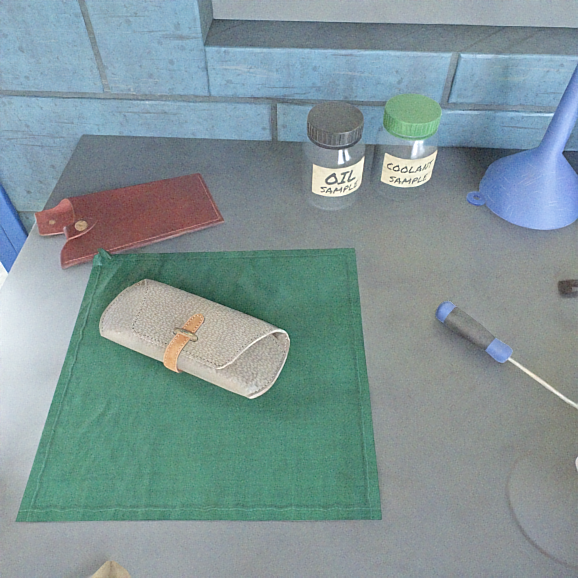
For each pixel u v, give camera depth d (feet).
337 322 1.632
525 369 1.501
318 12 2.053
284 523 1.263
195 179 2.058
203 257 1.808
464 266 1.783
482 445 1.384
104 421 1.428
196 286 1.726
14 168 2.454
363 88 2.040
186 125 2.218
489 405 1.457
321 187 1.868
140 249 1.840
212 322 1.525
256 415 1.436
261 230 1.897
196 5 1.843
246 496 1.299
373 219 1.931
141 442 1.388
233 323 1.522
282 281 1.738
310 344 1.581
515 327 1.623
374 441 1.387
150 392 1.481
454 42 1.968
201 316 1.529
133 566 1.205
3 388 1.497
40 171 2.458
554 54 1.907
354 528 1.255
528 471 1.340
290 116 2.154
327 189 1.868
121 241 1.841
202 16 1.922
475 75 1.971
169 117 2.193
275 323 1.630
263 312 1.658
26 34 1.959
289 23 2.073
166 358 1.466
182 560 1.213
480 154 2.175
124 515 1.272
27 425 1.425
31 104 2.187
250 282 1.736
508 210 1.902
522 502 1.291
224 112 2.159
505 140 2.178
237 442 1.387
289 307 1.670
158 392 1.481
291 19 2.079
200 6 1.884
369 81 2.016
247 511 1.276
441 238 1.868
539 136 2.154
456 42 1.968
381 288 1.723
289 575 1.192
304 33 2.019
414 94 1.853
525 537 1.241
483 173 2.096
